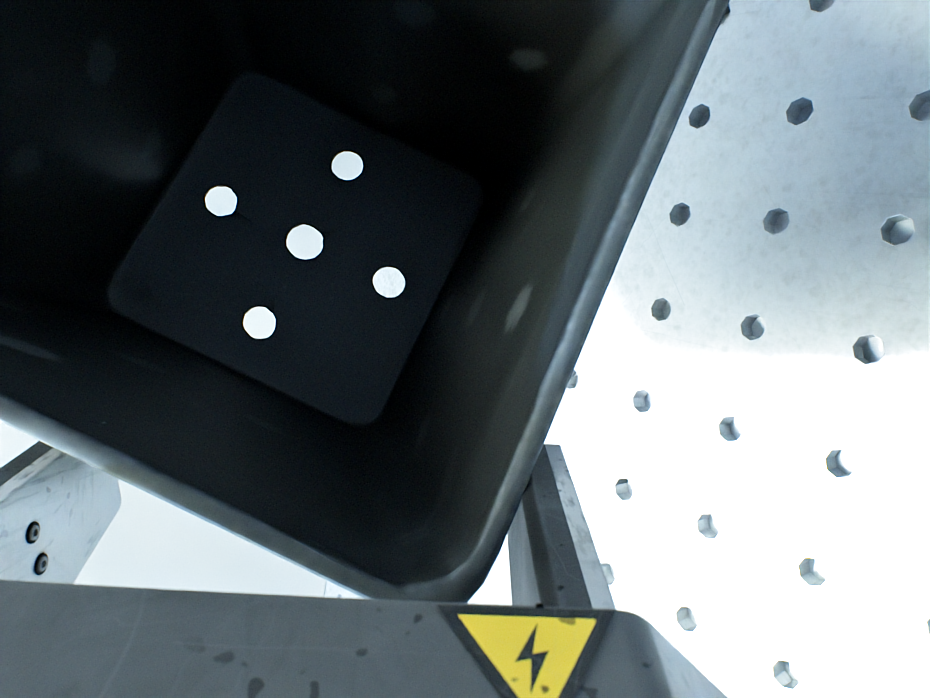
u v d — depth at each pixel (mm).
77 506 121
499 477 118
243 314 275
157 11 240
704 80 344
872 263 283
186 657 59
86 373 165
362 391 274
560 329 126
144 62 244
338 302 280
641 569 364
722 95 337
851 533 286
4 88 197
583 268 130
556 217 184
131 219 269
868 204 285
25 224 225
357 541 132
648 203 368
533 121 260
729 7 342
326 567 107
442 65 254
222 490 119
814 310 300
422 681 58
